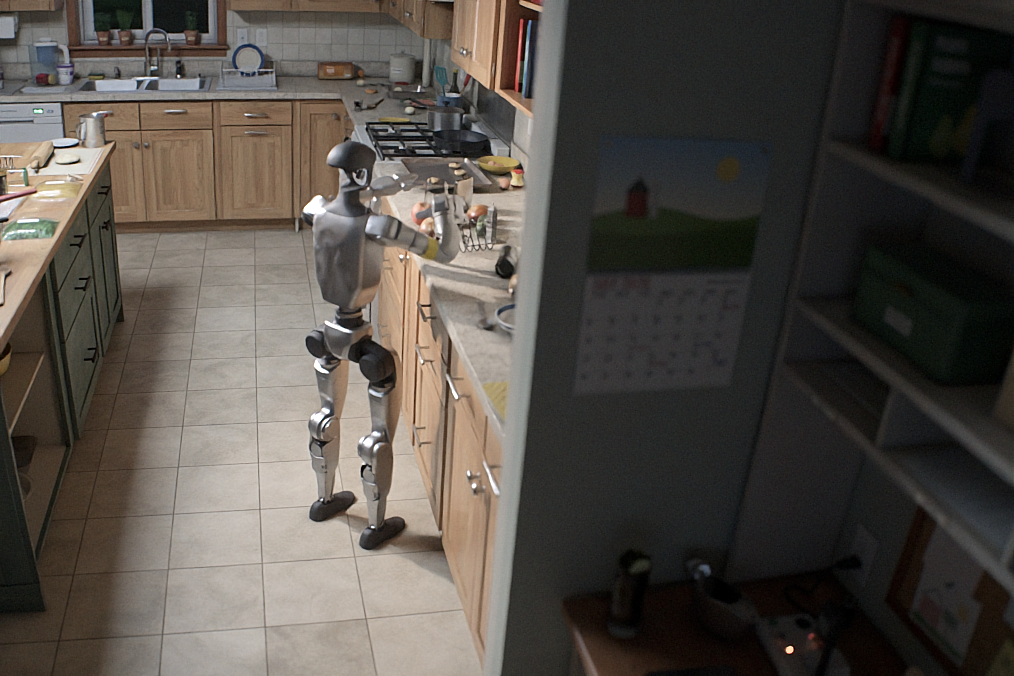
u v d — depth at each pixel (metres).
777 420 1.651
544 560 1.717
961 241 1.452
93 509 3.087
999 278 1.371
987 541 1.133
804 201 1.511
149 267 5.167
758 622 1.663
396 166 3.959
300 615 2.716
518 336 1.594
